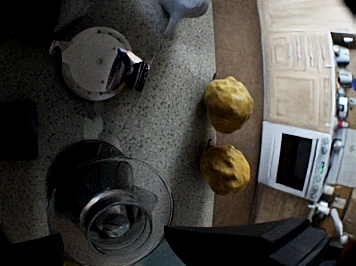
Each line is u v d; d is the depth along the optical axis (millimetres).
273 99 1983
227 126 221
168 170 249
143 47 197
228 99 213
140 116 211
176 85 234
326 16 1178
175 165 254
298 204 1860
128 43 173
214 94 222
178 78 234
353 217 1383
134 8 178
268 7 1694
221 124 222
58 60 143
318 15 1250
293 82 1740
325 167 1517
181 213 278
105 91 169
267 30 1812
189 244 86
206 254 75
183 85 240
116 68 171
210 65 263
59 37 137
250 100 216
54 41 126
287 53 1706
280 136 1934
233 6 1582
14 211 125
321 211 1675
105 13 159
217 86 221
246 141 2024
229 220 2147
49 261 55
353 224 1363
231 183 233
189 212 289
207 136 283
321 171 1560
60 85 150
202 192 299
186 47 232
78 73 149
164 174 246
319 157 1553
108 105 186
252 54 1872
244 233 62
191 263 85
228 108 211
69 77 144
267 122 2093
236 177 233
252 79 1925
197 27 237
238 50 1711
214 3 1421
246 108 213
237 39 1680
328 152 1479
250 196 2360
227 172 234
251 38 1829
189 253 86
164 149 239
